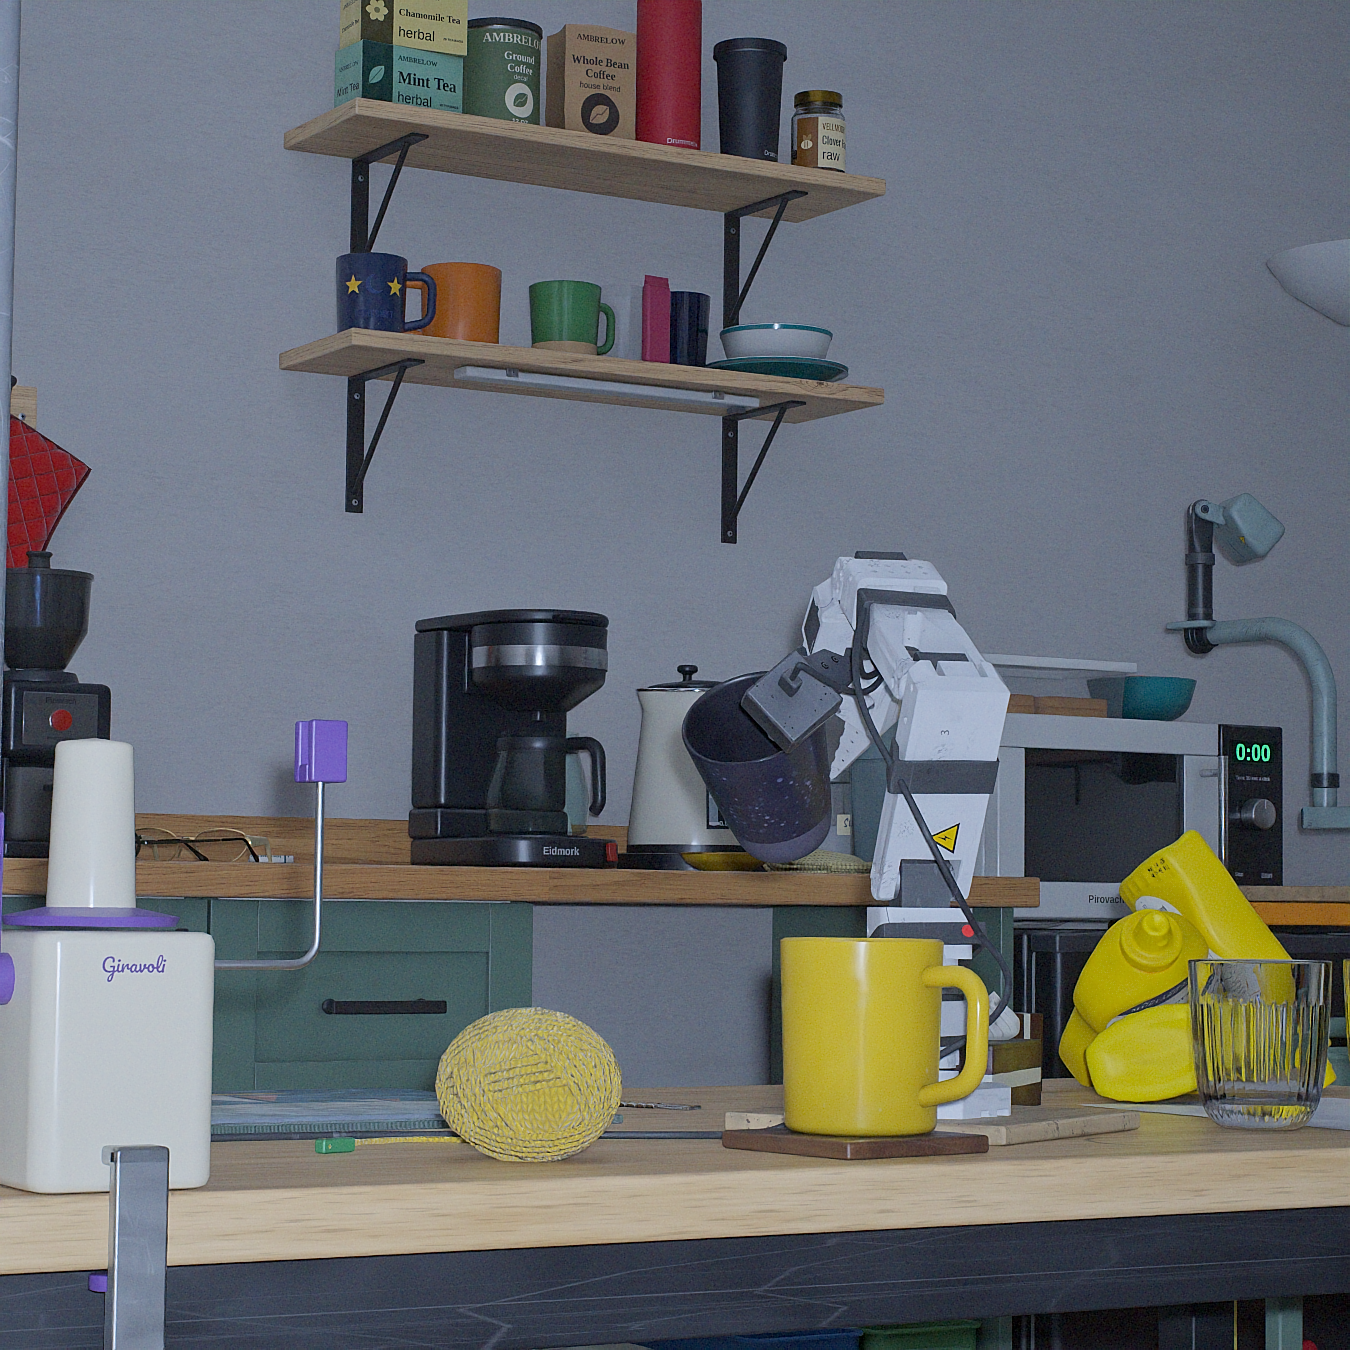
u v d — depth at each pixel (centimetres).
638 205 398.2
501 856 345.5
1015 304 428.1
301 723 144.2
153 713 361.1
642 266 398.0
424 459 380.7
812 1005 156.5
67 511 357.1
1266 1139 170.3
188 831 358.6
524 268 389.2
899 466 416.7
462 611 382.2
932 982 156.4
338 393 375.3
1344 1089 220.7
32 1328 131.9
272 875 309.0
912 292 419.3
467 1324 142.2
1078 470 432.1
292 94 374.4
